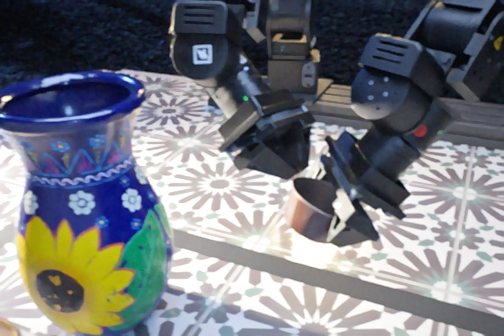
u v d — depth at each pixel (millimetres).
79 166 435
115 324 499
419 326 535
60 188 443
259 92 541
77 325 491
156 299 522
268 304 569
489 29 454
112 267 463
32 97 489
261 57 4924
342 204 484
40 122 393
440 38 489
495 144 885
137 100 438
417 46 427
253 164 538
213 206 750
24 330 543
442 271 611
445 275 605
